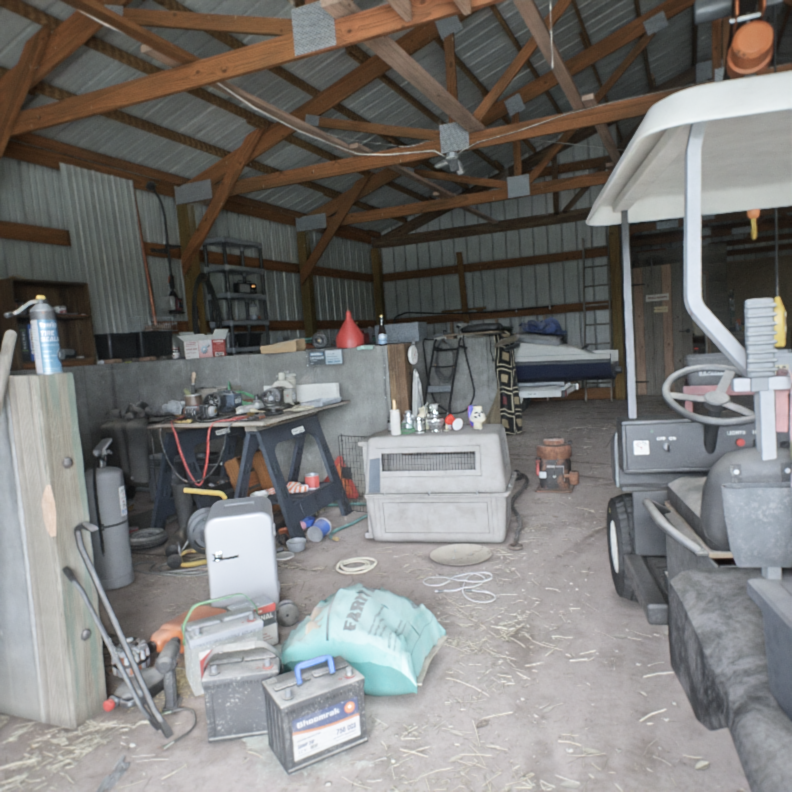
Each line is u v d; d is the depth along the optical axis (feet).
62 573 7.014
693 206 4.903
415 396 15.954
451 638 8.501
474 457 13.697
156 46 12.738
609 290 33.267
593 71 28.287
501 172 35.358
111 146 20.473
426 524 12.430
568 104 30.781
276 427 13.522
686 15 26.580
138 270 22.195
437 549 11.954
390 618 7.454
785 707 3.404
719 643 4.211
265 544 9.664
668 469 8.120
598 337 34.460
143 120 19.701
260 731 6.682
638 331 34.800
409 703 7.076
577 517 13.475
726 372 7.882
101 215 20.967
